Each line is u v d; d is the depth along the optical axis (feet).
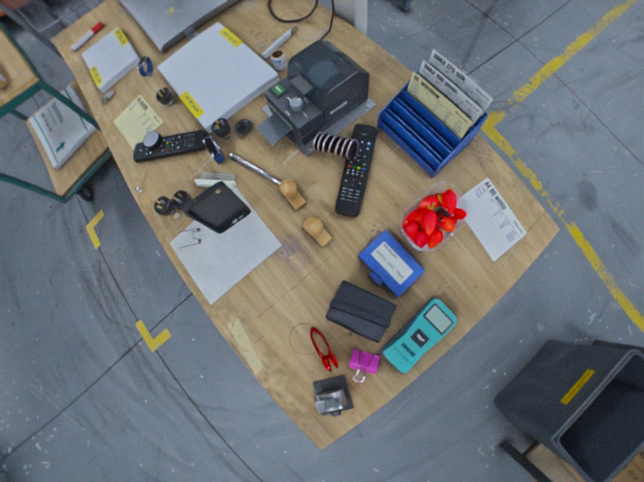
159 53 2.696
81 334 5.017
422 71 1.998
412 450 4.405
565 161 5.129
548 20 5.787
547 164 5.136
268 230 2.285
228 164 2.400
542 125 5.284
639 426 2.735
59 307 5.139
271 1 2.731
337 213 2.260
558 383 3.407
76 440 4.639
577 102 5.353
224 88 2.442
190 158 2.432
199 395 4.739
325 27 2.613
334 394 1.894
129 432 4.637
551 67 5.530
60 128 4.871
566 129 5.249
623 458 2.619
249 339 2.156
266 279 2.226
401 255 2.154
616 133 5.184
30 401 4.817
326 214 2.286
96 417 4.706
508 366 4.560
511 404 3.908
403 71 2.478
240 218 2.306
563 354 3.846
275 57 2.479
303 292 2.196
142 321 5.010
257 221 2.301
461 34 5.753
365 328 1.867
